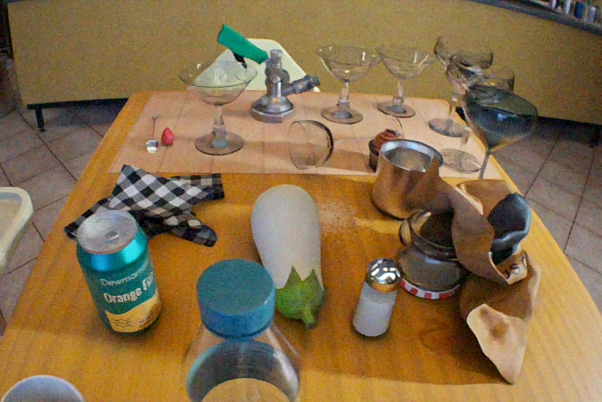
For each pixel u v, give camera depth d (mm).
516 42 2088
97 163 631
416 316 430
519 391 348
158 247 490
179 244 498
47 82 2017
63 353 352
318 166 658
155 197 544
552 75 2211
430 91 2251
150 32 1944
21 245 1465
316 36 2038
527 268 457
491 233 372
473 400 344
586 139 2715
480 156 727
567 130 2801
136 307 357
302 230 436
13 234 442
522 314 426
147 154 658
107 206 535
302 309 391
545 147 2500
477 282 418
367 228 545
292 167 650
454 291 452
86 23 1864
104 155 651
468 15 1997
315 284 400
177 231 507
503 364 363
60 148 2094
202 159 654
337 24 2008
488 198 447
